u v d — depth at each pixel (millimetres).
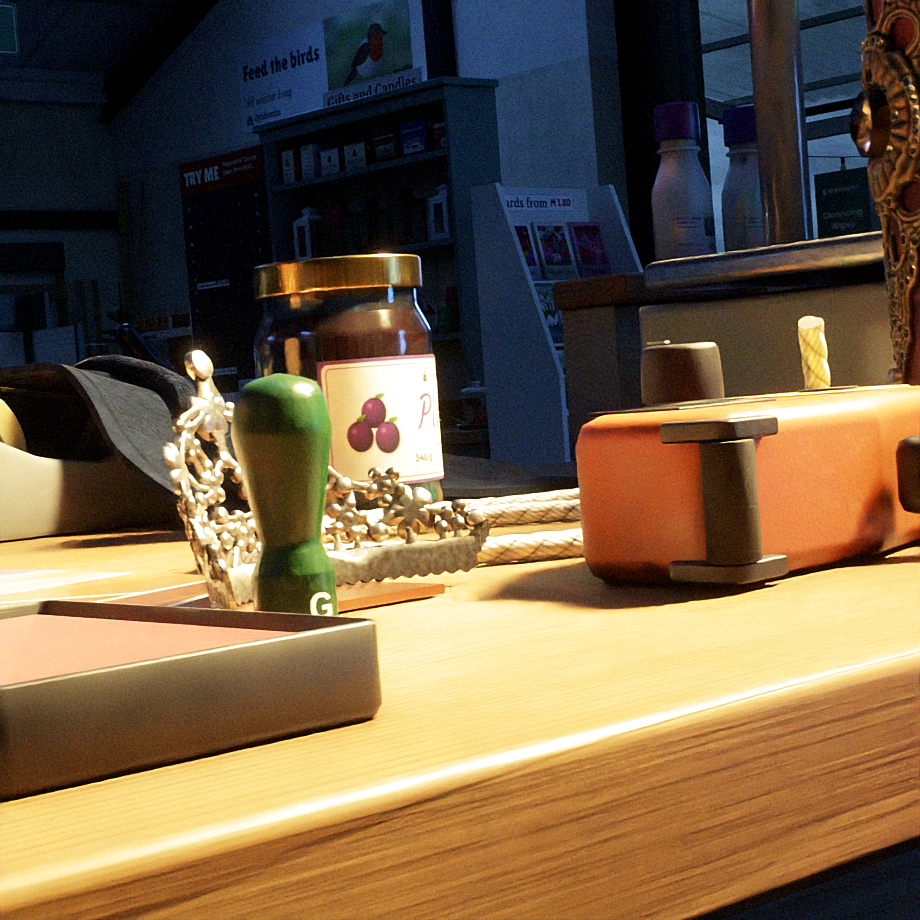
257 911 249
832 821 328
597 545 487
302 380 408
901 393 530
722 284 926
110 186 12471
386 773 269
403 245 5958
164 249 12191
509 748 283
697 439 453
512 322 5118
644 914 297
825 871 327
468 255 5791
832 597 429
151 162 12216
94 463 896
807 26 11915
